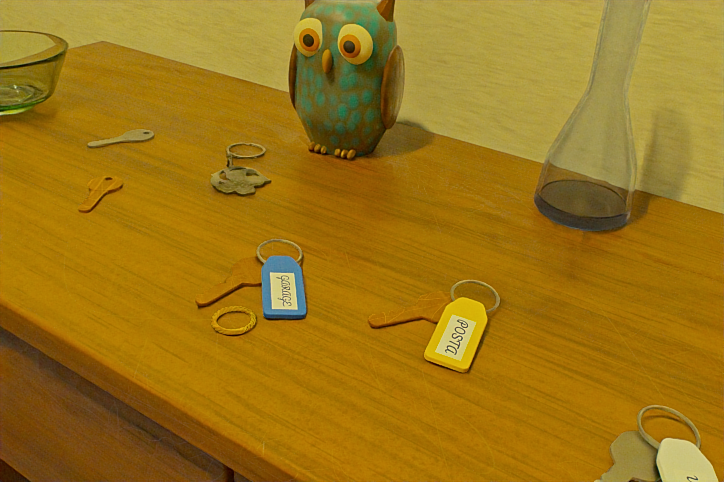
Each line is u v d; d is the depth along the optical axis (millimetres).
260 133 579
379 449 292
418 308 373
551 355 351
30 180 487
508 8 537
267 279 384
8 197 464
